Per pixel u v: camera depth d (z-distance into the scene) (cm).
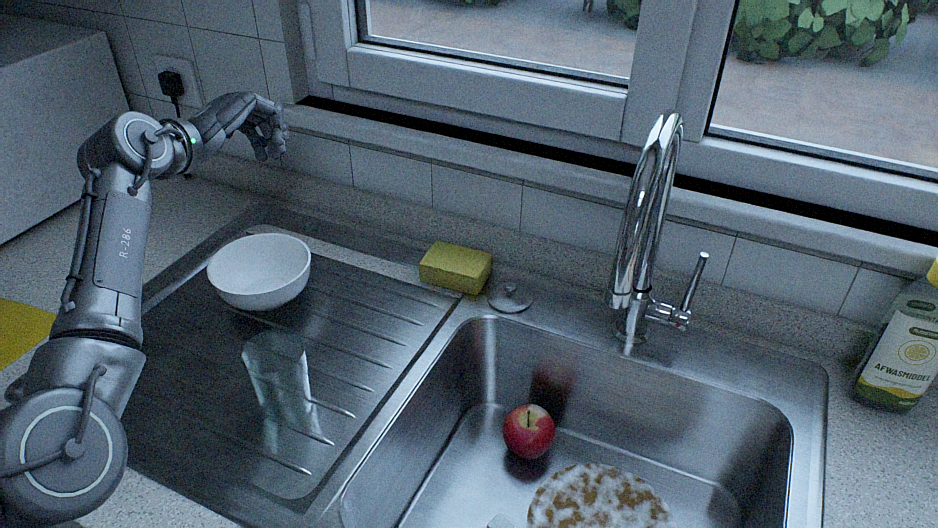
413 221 104.5
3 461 44.5
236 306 88.1
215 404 78.8
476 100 90.6
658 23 74.4
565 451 93.6
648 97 79.8
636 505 85.6
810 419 76.7
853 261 78.4
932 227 75.6
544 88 85.2
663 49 75.8
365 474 72.7
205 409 78.1
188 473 70.1
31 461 45.4
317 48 97.4
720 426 84.1
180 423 76.4
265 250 98.1
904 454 72.9
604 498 86.9
